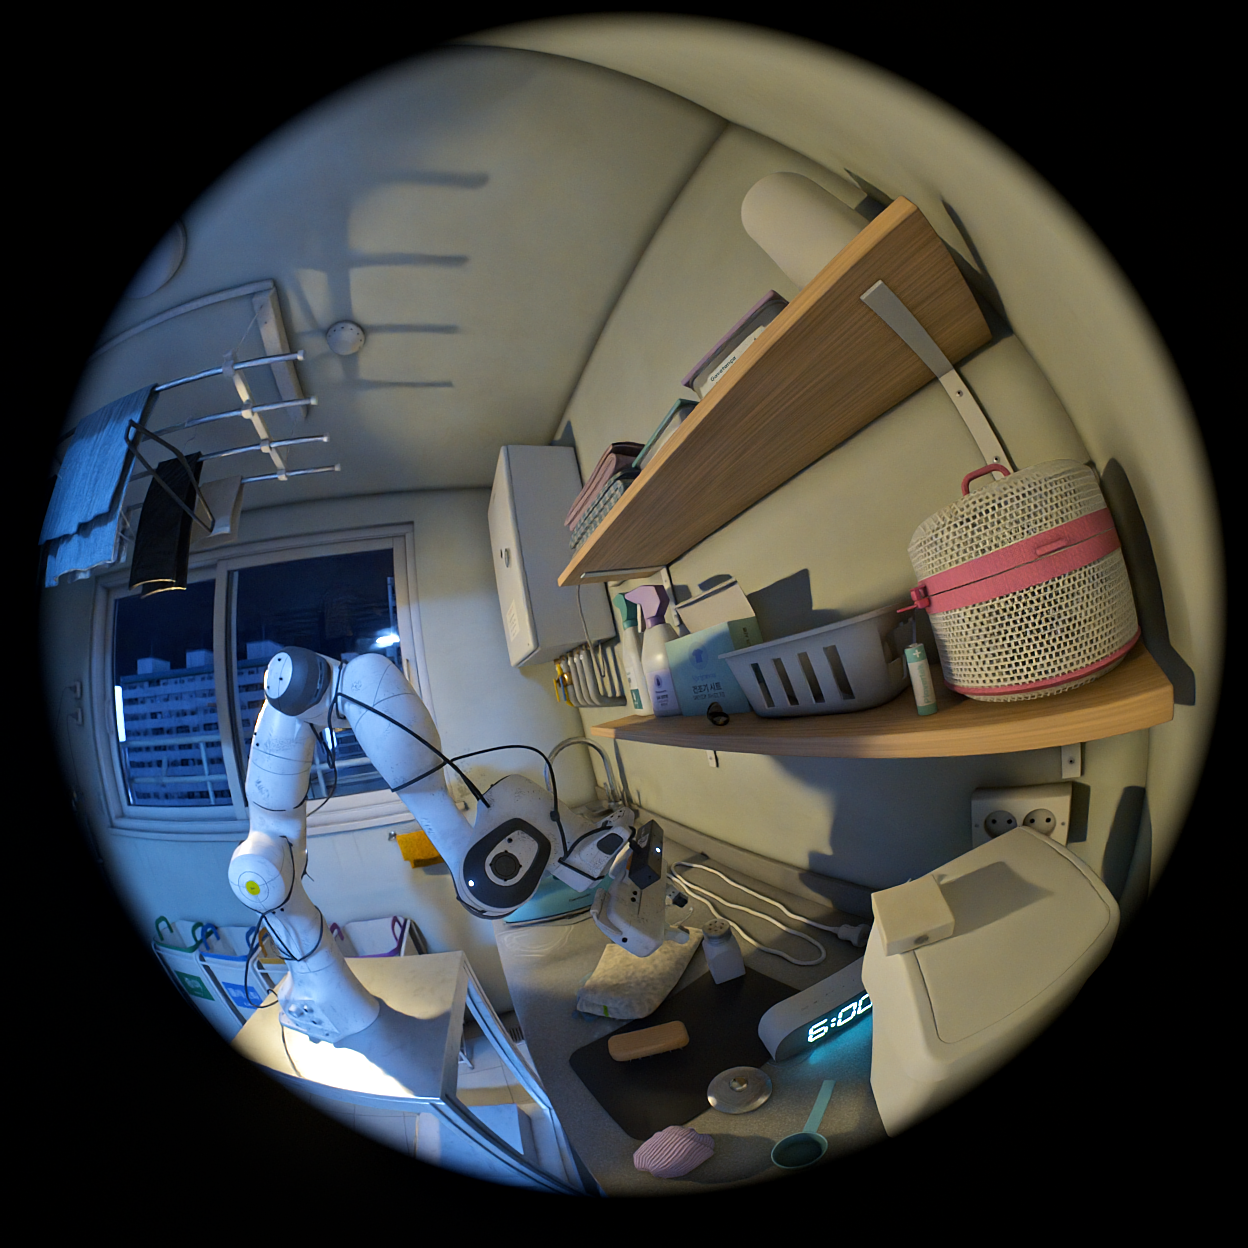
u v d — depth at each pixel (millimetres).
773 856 573
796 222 214
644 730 500
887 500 361
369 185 304
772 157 307
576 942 505
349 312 573
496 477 1154
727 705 460
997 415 227
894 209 110
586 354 976
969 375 240
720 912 522
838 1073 138
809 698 305
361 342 656
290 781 387
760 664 343
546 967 437
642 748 997
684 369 634
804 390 289
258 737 376
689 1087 175
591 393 1007
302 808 402
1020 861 127
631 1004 309
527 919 575
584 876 375
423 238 480
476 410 1081
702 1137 93
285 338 529
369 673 427
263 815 363
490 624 1401
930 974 99
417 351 776
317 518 1175
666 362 678
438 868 1043
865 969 152
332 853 885
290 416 728
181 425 373
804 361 250
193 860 557
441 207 425
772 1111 116
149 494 381
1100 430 103
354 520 1248
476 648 1351
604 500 613
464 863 326
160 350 288
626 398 837
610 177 453
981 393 235
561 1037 277
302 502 1154
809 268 229
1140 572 108
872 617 244
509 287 685
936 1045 56
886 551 373
